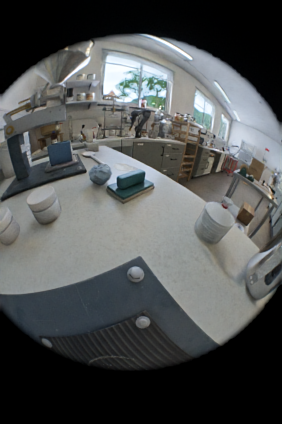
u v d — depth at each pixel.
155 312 0.066
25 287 0.065
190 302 0.077
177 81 1.340
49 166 0.321
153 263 0.120
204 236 0.139
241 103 1.239
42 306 0.052
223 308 0.057
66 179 0.281
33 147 0.941
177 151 1.637
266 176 2.646
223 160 3.323
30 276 0.080
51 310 0.052
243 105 1.260
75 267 0.107
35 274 0.085
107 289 0.084
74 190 0.237
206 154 2.198
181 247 0.137
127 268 0.104
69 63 0.100
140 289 0.086
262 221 0.539
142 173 0.230
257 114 1.040
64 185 0.254
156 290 0.085
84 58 0.110
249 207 1.007
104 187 0.251
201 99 1.847
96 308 0.067
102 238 0.145
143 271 0.101
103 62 0.672
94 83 0.869
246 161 3.332
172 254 0.129
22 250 0.104
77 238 0.140
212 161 2.634
